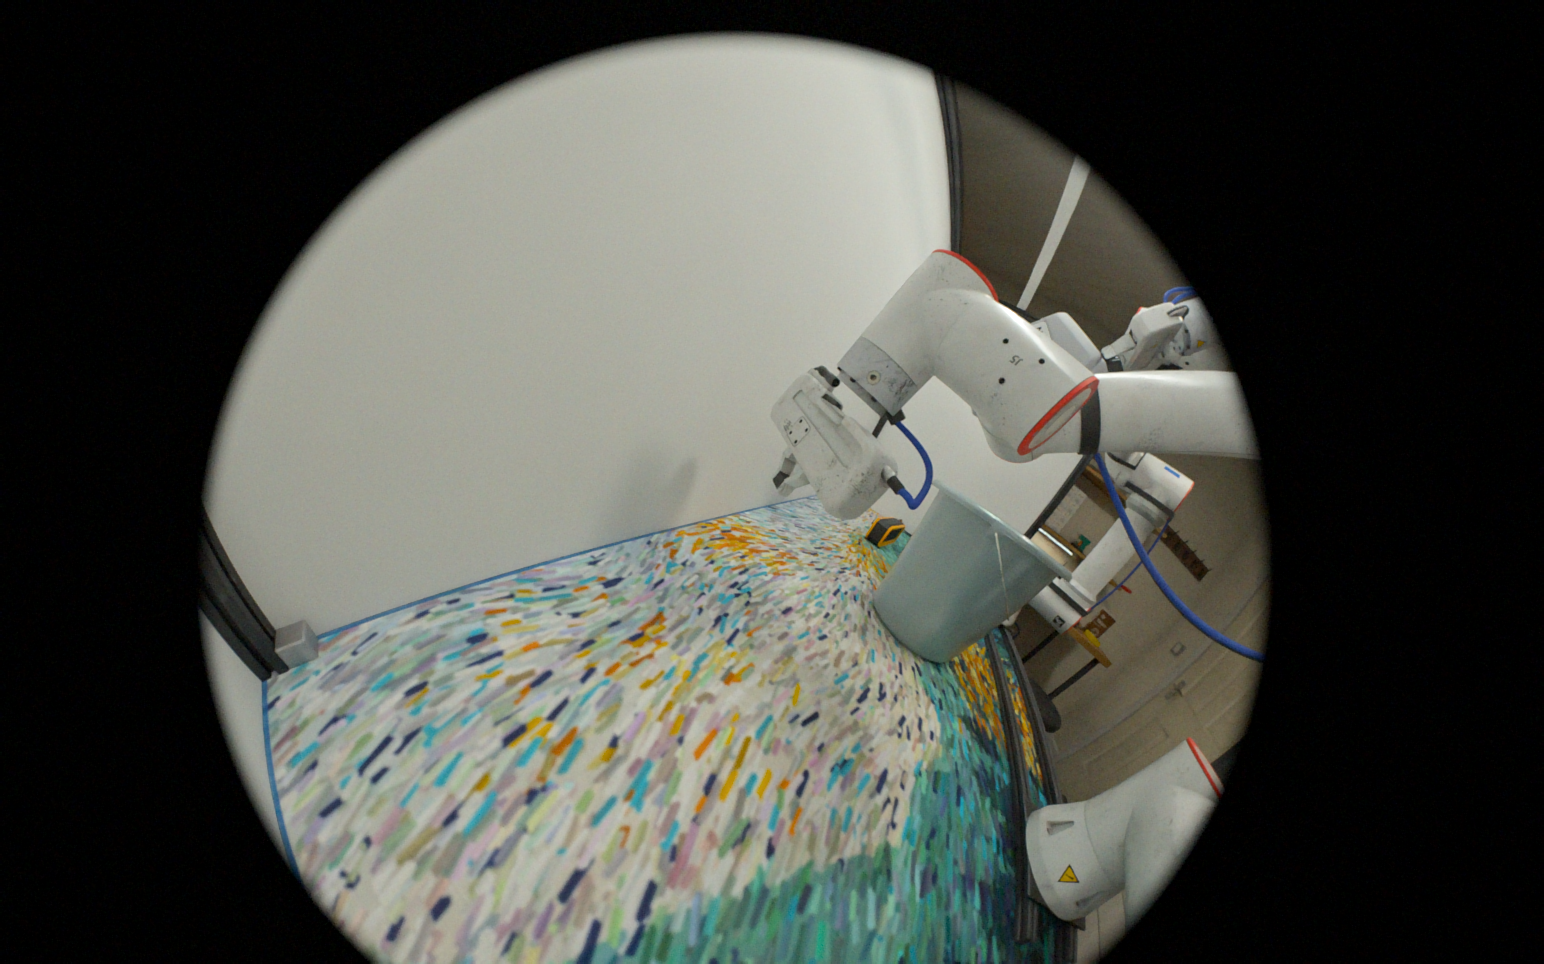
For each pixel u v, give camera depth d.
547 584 0.315
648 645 0.307
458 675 0.199
